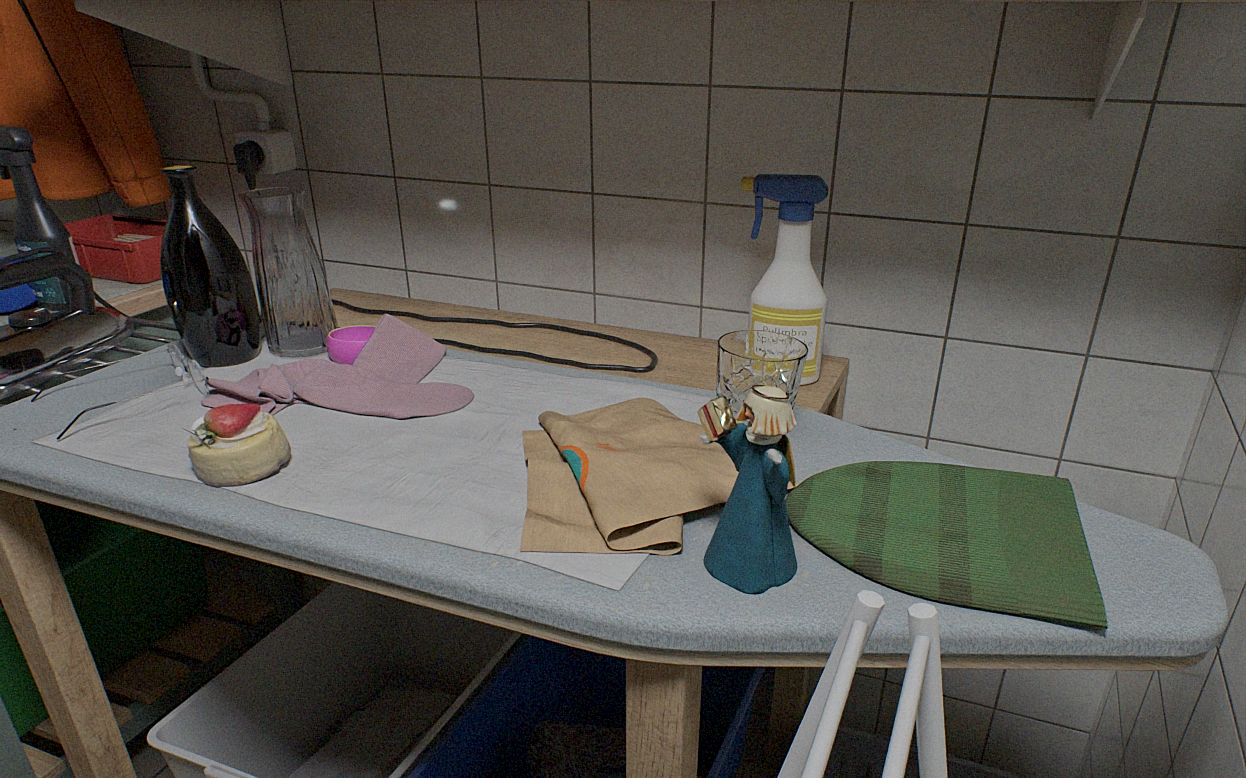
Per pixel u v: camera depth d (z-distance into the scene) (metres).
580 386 0.964
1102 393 1.020
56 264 1.020
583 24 1.059
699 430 0.849
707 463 0.766
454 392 0.943
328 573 0.707
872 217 1.031
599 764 1.193
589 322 1.227
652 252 1.156
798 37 0.976
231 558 1.806
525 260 1.234
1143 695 0.973
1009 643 0.600
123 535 1.707
